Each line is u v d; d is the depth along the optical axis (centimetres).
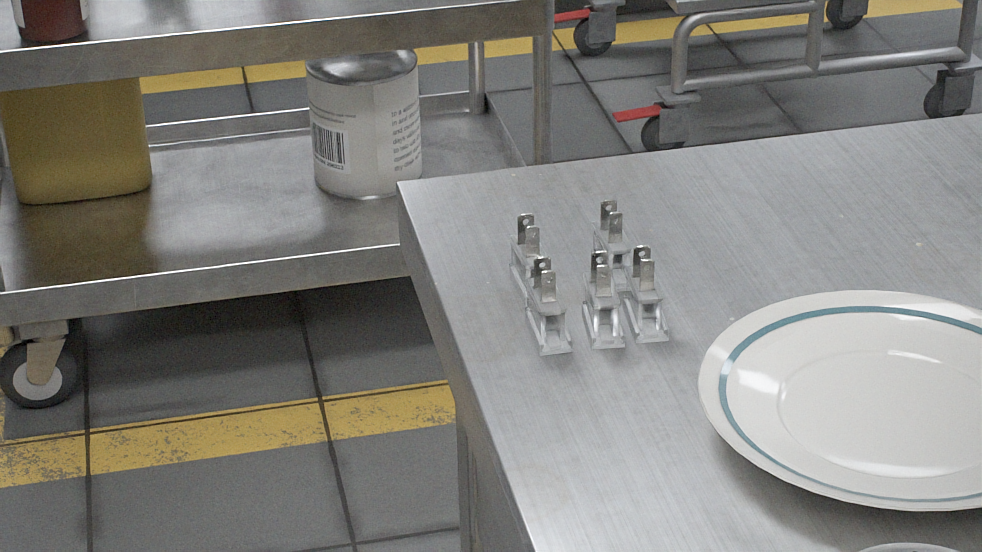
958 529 73.2
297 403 223.4
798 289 90.7
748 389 81.1
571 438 79.5
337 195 236.7
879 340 84.9
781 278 91.7
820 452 77.5
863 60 282.3
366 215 231.9
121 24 209.4
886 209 98.2
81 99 229.9
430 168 243.7
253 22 209.0
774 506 74.9
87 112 231.0
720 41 325.1
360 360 232.0
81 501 206.4
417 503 204.7
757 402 80.3
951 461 76.7
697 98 276.5
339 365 231.0
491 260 94.1
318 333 238.1
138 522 202.7
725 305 89.5
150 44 198.5
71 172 234.8
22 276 219.6
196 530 201.1
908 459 76.9
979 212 97.6
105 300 213.8
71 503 206.1
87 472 211.4
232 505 205.1
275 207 234.5
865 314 86.1
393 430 217.7
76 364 232.6
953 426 79.0
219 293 216.7
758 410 79.8
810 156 104.2
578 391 82.9
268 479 209.4
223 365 231.6
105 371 231.0
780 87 306.3
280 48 202.2
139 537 200.2
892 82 307.2
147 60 199.4
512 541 77.7
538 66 211.0
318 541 198.9
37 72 197.3
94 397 225.6
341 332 238.2
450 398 223.7
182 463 212.6
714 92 305.1
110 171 236.1
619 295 90.6
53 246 226.3
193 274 214.6
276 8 212.9
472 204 99.8
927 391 81.5
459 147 249.4
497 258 94.2
